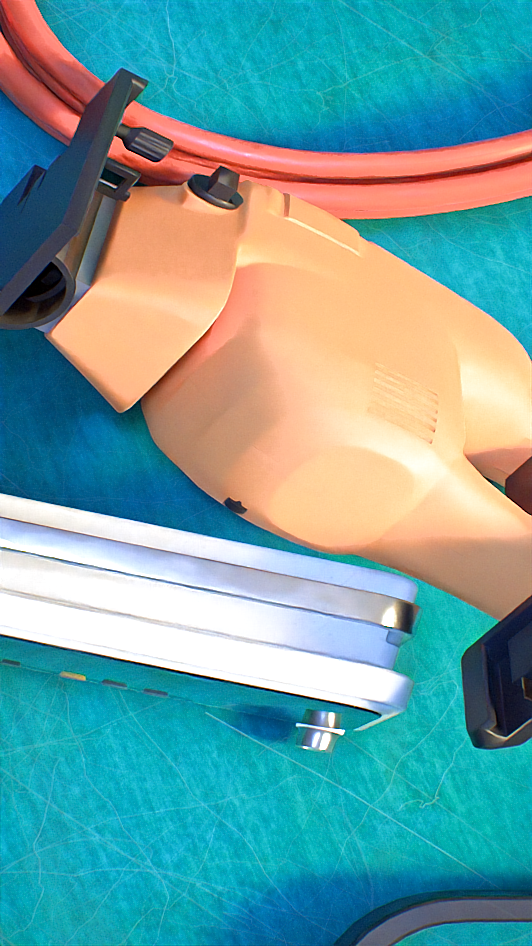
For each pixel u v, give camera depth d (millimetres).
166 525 746
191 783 726
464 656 632
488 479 758
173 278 625
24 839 717
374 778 731
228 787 726
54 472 747
